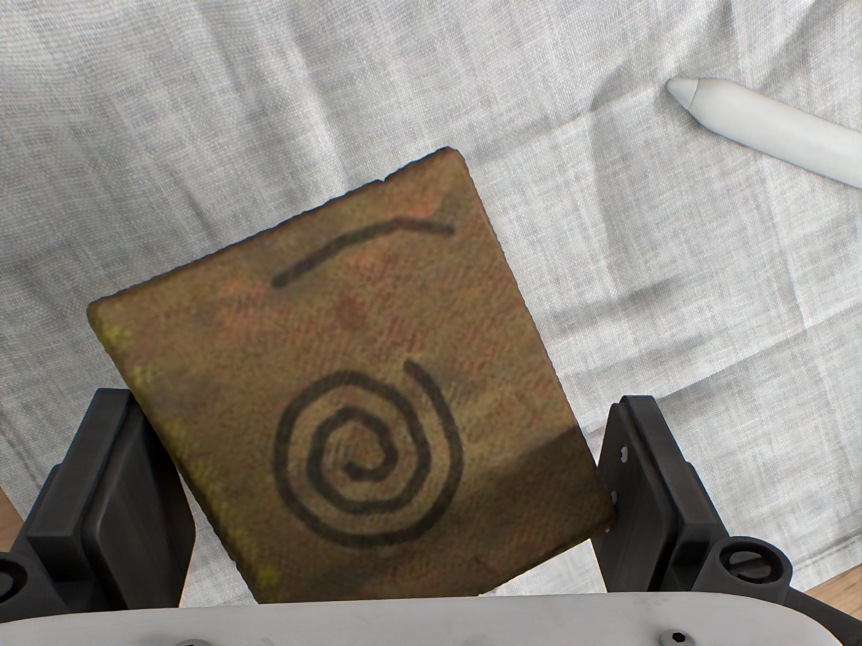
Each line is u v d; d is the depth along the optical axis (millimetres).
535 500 123
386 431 117
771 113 191
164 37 173
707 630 72
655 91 192
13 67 170
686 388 204
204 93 175
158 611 68
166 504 122
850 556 221
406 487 119
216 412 112
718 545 104
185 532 131
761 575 101
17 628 65
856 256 208
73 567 95
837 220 206
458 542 122
